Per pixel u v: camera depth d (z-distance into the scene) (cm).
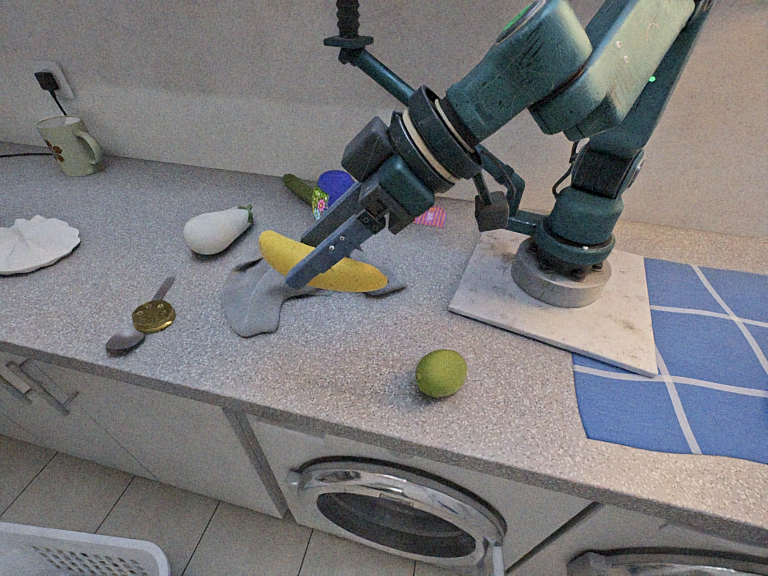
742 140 66.2
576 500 56.4
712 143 67.6
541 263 57.3
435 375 43.1
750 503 38.1
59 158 90.1
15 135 108.2
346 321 56.8
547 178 79.0
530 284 58.4
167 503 118.1
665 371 50.4
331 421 44.5
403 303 59.9
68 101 95.8
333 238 27.5
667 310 59.4
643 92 36.2
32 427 101.9
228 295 60.0
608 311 57.1
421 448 43.2
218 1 71.9
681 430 43.9
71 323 55.7
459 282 62.0
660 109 36.9
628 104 22.4
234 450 72.6
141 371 49.4
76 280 63.2
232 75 80.8
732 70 60.3
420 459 60.2
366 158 25.0
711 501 38.2
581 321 55.4
